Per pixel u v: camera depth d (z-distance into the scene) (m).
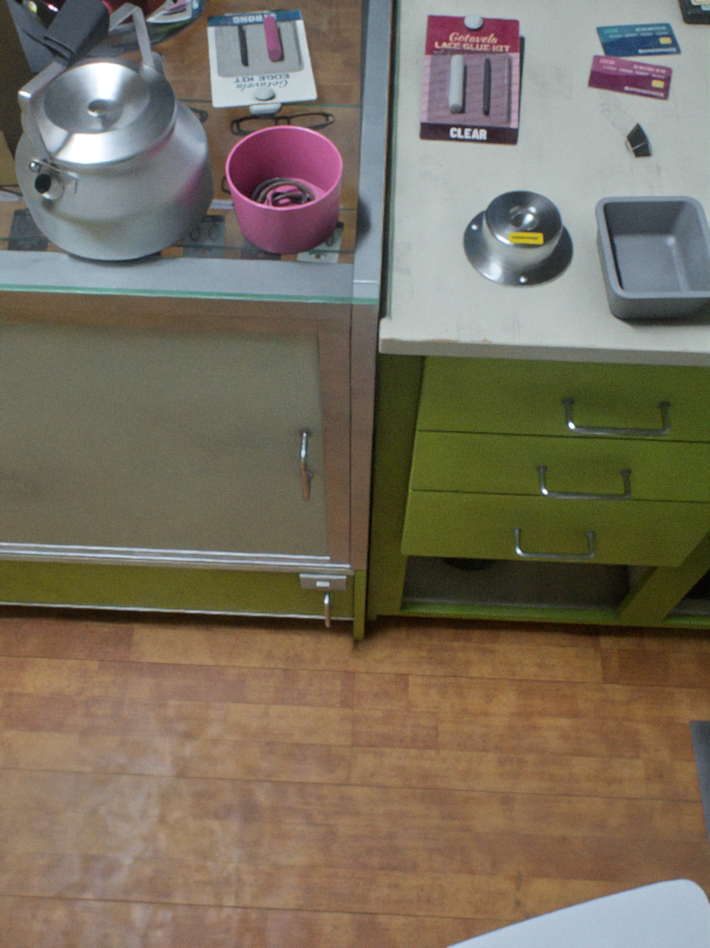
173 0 0.903
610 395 0.894
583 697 1.570
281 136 0.799
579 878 1.433
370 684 1.579
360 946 1.386
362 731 1.540
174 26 0.920
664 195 0.879
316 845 1.454
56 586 1.455
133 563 1.340
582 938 0.978
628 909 0.992
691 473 1.025
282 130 0.794
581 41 0.988
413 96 0.944
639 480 1.045
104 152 0.724
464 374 0.873
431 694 1.571
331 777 1.504
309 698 1.567
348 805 1.483
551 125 0.925
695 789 1.499
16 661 1.595
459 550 1.245
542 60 0.973
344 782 1.500
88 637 1.616
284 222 0.761
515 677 1.586
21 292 0.793
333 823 1.470
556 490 1.076
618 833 1.465
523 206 0.823
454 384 0.889
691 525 1.143
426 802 1.486
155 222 0.770
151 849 1.450
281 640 1.616
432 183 0.885
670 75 0.960
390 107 0.937
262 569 1.338
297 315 0.804
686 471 1.022
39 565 1.378
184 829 1.464
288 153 0.815
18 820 1.469
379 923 1.401
